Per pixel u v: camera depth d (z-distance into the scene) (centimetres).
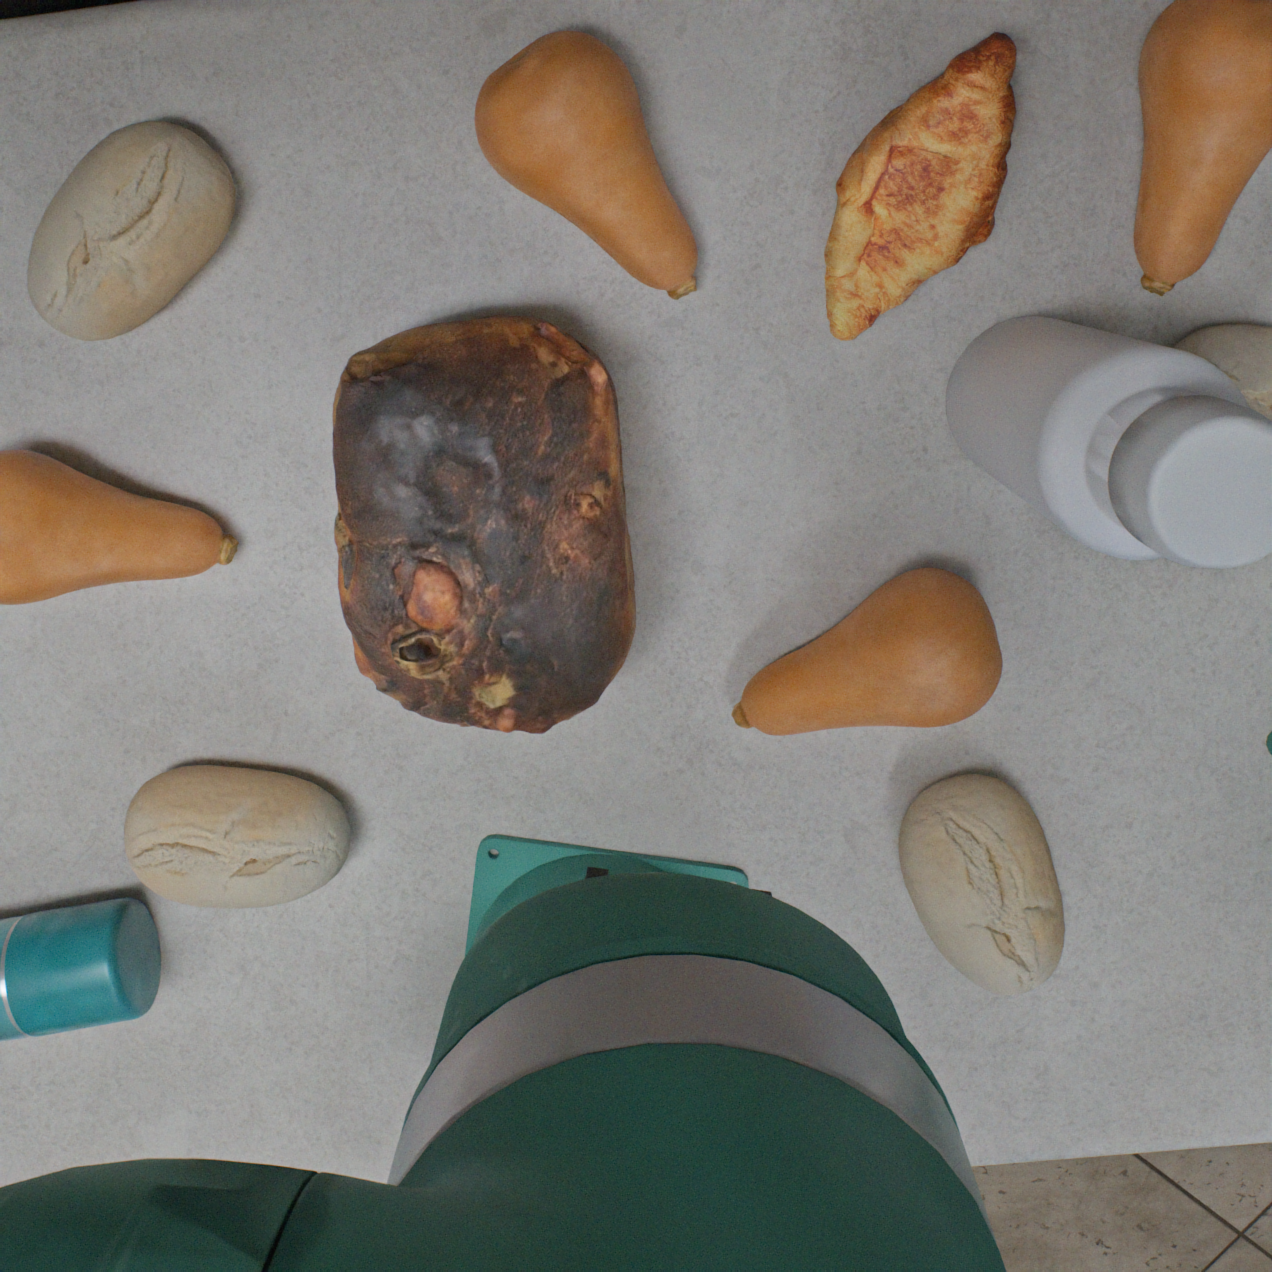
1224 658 65.1
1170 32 55.5
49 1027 65.4
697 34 61.1
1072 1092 69.3
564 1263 12.7
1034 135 61.2
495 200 62.7
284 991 70.2
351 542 57.5
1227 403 41.8
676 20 61.0
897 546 64.8
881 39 60.8
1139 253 60.0
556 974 18.4
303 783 66.3
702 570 65.4
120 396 65.1
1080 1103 69.4
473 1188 14.4
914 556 64.8
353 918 69.3
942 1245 14.1
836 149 61.7
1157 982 68.1
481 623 56.6
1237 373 58.6
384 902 69.1
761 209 62.3
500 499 55.3
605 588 56.7
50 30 62.3
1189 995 68.1
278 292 63.9
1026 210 61.8
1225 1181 163.1
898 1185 14.7
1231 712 65.5
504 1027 17.8
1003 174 57.2
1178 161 56.9
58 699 67.9
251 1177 13.7
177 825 64.2
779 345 63.3
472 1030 18.4
